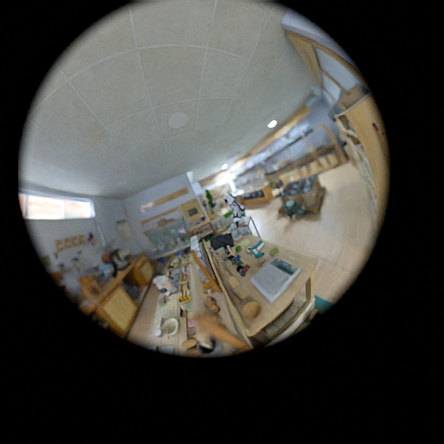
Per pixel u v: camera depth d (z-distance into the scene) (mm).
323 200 1105
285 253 424
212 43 347
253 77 792
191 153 2286
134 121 797
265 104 1466
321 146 1665
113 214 1907
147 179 2383
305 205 1365
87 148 605
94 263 576
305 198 1334
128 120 738
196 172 4239
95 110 404
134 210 2676
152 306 496
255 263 513
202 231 2779
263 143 4145
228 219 2858
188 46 339
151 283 1117
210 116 1342
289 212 1478
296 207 1477
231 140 2649
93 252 708
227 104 1206
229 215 2960
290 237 1097
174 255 2032
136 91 527
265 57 489
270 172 3978
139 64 332
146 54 288
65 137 302
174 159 2150
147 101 681
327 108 1309
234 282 382
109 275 564
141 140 1113
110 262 817
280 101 1468
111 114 552
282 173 3813
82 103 268
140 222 2584
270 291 191
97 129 555
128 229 2230
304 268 208
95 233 1013
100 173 1074
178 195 3151
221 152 3249
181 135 1482
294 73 677
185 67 521
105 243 1078
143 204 2823
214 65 572
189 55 421
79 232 650
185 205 3080
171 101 825
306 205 1327
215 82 782
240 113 1539
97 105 386
